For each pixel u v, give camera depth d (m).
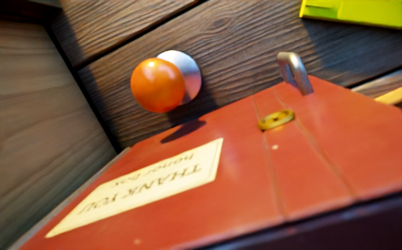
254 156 0.115
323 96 0.154
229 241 0.077
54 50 0.281
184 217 0.092
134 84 0.210
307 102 0.156
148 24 0.267
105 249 0.095
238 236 0.073
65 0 0.271
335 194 0.069
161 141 0.242
